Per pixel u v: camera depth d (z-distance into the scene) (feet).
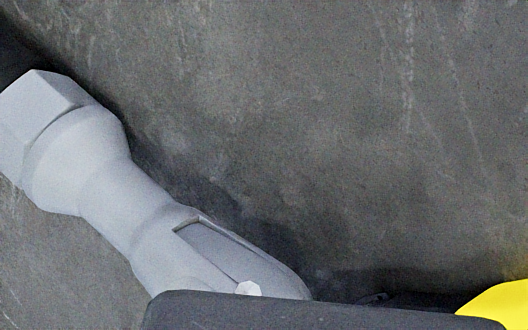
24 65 1.728
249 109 1.564
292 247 1.604
